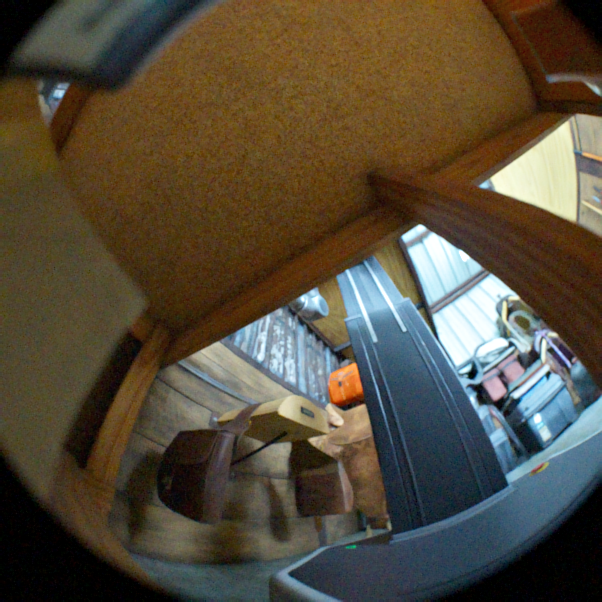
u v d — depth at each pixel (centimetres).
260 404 59.1
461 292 305.3
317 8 26.0
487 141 42.3
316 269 45.4
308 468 58.9
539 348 114.2
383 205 50.7
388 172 39.6
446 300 322.8
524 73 26.2
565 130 69.8
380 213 48.2
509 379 128.3
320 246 53.9
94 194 43.7
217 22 25.8
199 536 18.9
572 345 6.4
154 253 55.3
